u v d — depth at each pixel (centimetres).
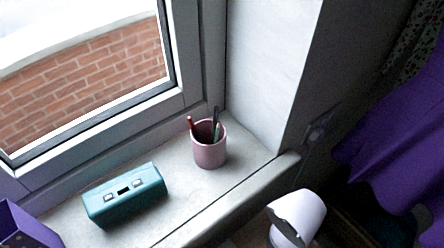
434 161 52.9
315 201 48.6
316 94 54.5
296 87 46.7
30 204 48.3
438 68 46.0
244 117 66.7
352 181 75.1
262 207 92.7
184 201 56.0
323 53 44.0
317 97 56.1
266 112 58.0
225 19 51.2
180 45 49.8
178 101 60.1
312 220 46.5
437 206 68.6
